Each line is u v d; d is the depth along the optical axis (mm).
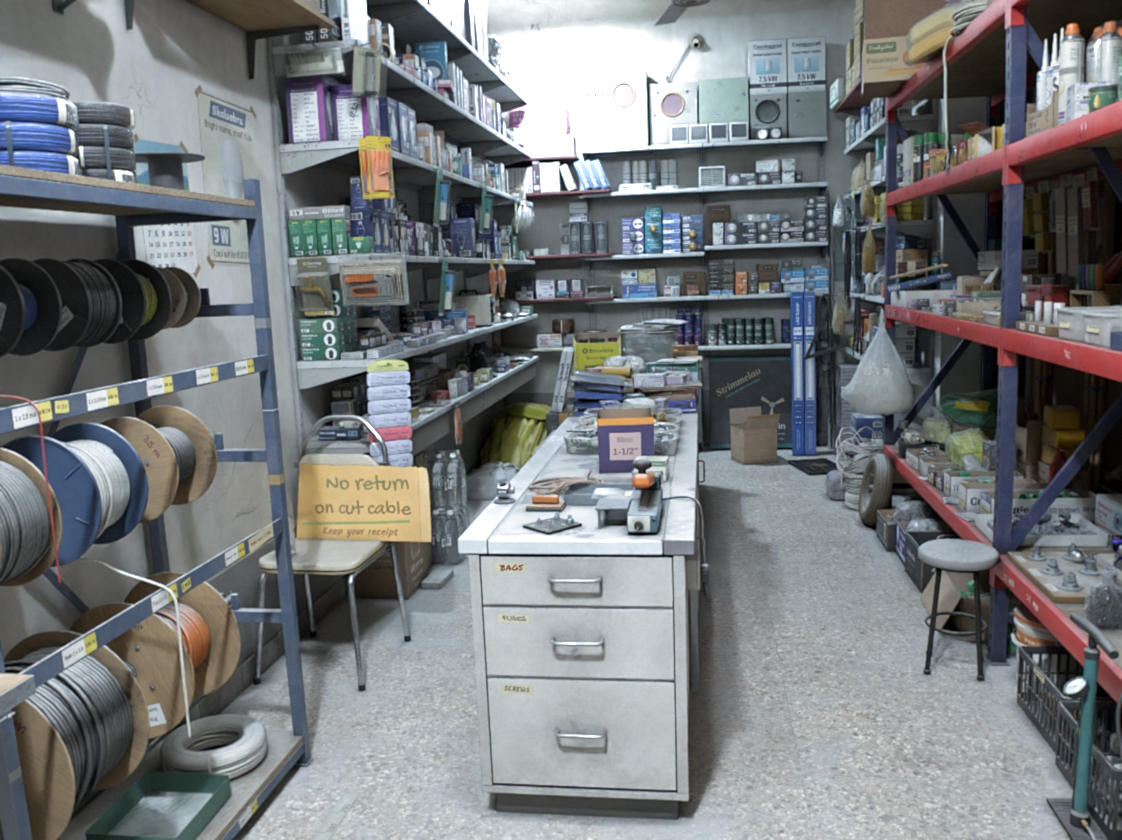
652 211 7412
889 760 2790
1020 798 2553
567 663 2470
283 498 2774
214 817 2444
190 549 3120
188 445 2518
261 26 3476
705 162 7529
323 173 4276
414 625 4054
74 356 2547
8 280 1852
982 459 4341
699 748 2915
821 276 7296
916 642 3652
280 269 3827
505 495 2808
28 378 2367
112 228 2721
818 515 5569
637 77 7256
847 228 7433
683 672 2427
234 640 2561
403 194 5432
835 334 7602
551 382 8003
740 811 2562
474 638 2495
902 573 4470
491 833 2506
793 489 6239
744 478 6621
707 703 3217
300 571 3427
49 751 1834
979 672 3288
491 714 2526
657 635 2422
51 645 2102
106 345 2689
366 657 3725
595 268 7793
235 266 3454
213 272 3295
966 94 4987
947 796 2583
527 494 2943
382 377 3795
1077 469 3286
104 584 2661
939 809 2523
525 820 2562
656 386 4620
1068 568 3108
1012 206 3164
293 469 3924
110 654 2083
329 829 2545
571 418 4403
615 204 7685
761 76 7167
